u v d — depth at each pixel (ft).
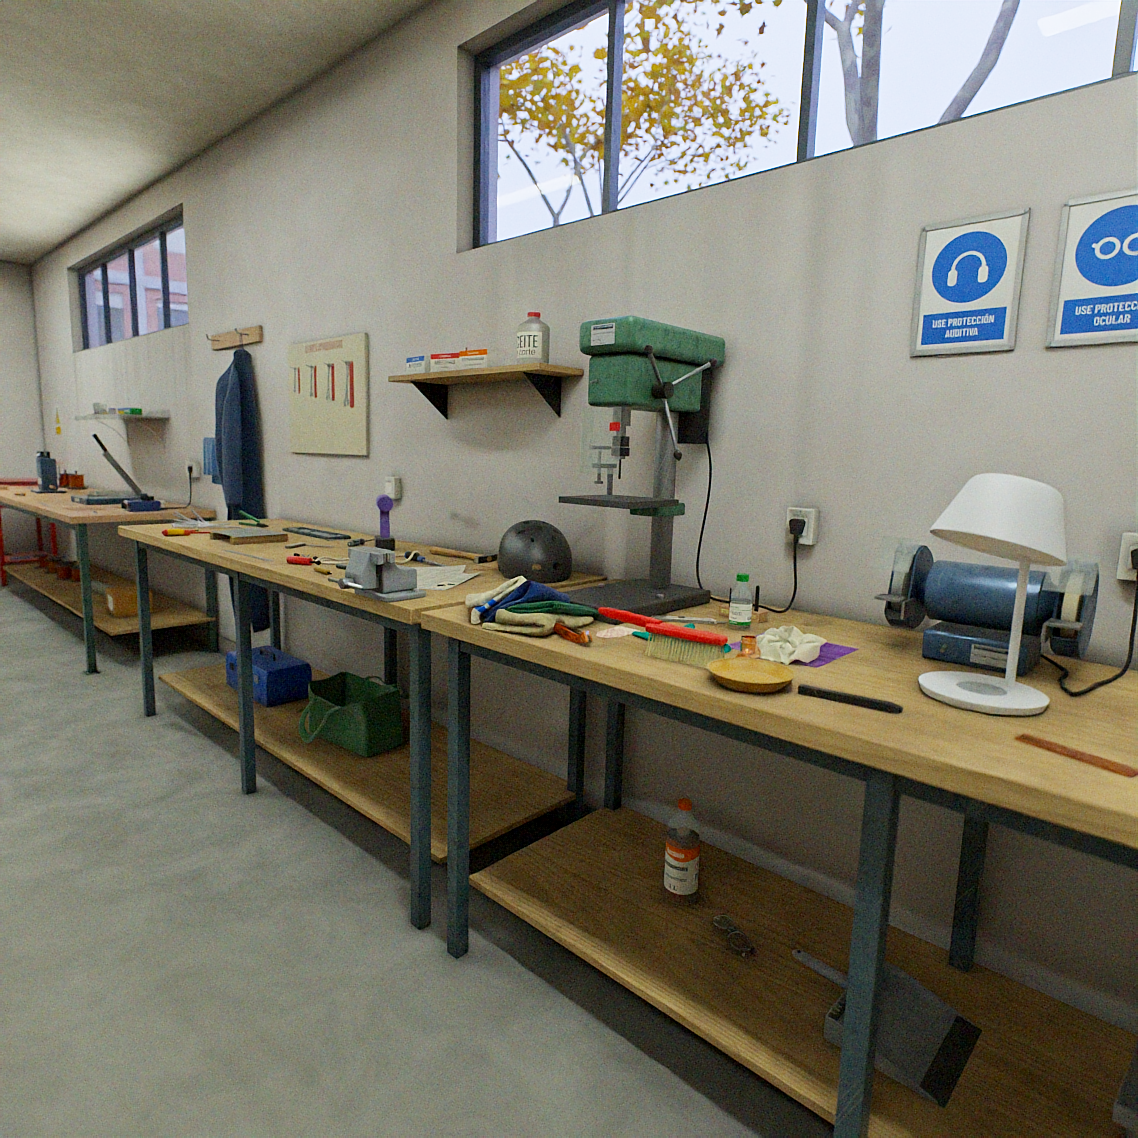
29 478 22.271
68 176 14.852
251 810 8.457
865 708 3.768
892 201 5.372
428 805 6.342
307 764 8.355
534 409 8.104
